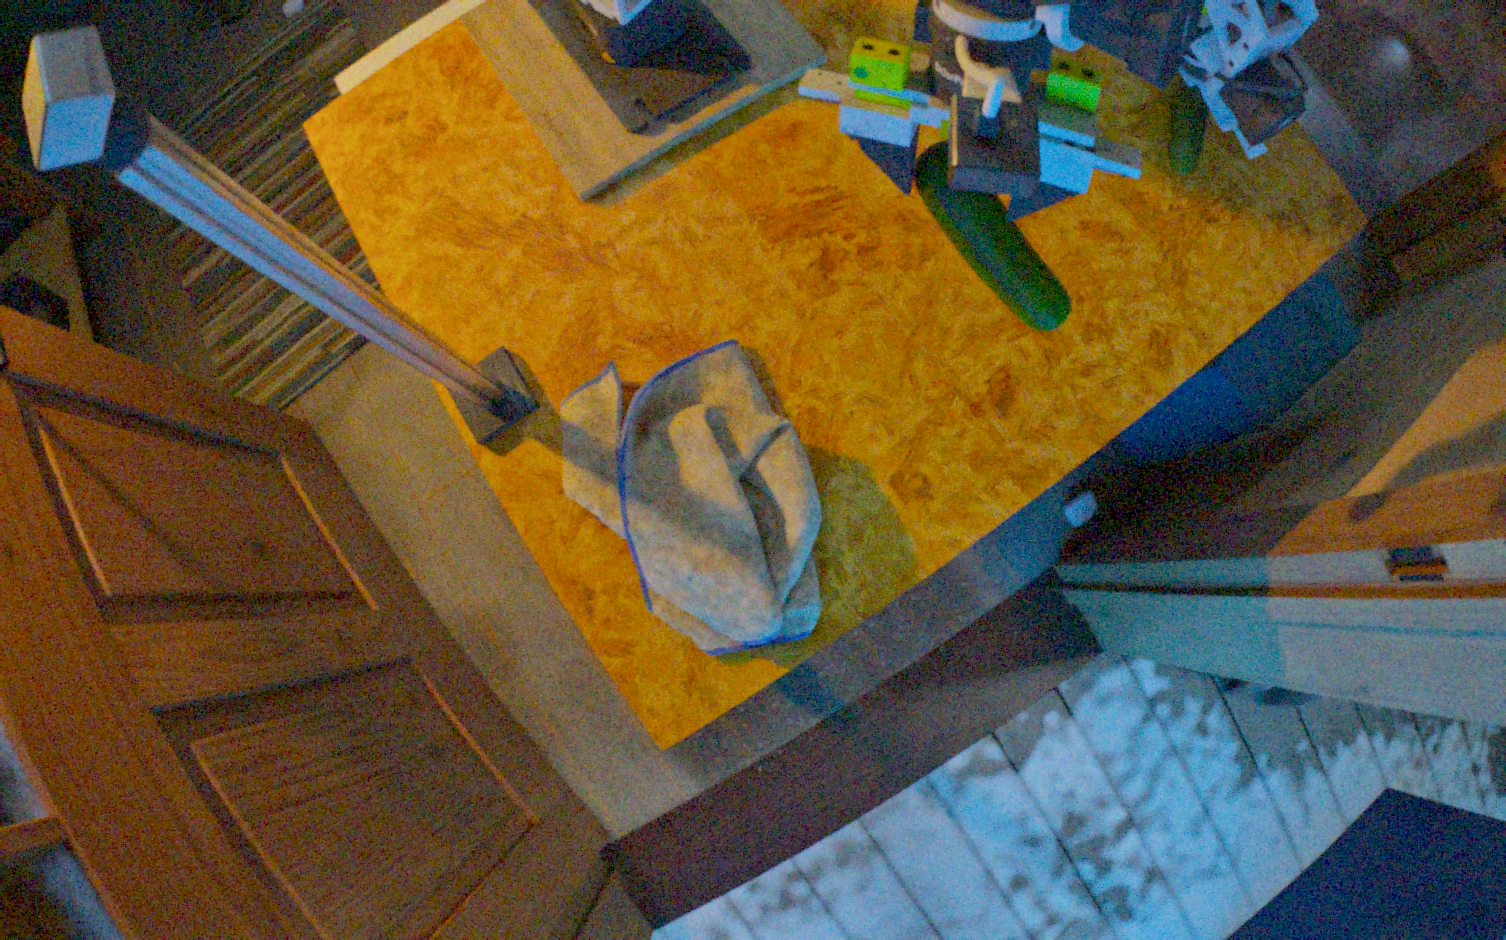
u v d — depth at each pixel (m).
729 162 0.720
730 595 0.634
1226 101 0.554
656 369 0.698
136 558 0.724
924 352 0.697
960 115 0.375
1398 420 0.852
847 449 0.688
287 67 1.625
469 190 0.721
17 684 0.444
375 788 0.878
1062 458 0.685
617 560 0.679
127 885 0.426
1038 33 0.389
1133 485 1.493
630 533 0.640
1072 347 0.697
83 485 0.696
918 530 0.679
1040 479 0.683
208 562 0.867
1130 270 0.706
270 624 0.909
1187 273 0.706
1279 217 0.713
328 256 0.387
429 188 0.722
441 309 0.707
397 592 1.371
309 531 1.210
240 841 0.605
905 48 0.430
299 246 0.346
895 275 0.706
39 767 0.417
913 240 0.710
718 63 0.707
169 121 1.613
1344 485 0.819
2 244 1.535
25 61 1.661
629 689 0.665
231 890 0.532
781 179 0.718
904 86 0.443
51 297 1.318
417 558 1.488
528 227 0.715
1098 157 0.440
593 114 0.713
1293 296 1.081
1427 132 1.599
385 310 0.448
